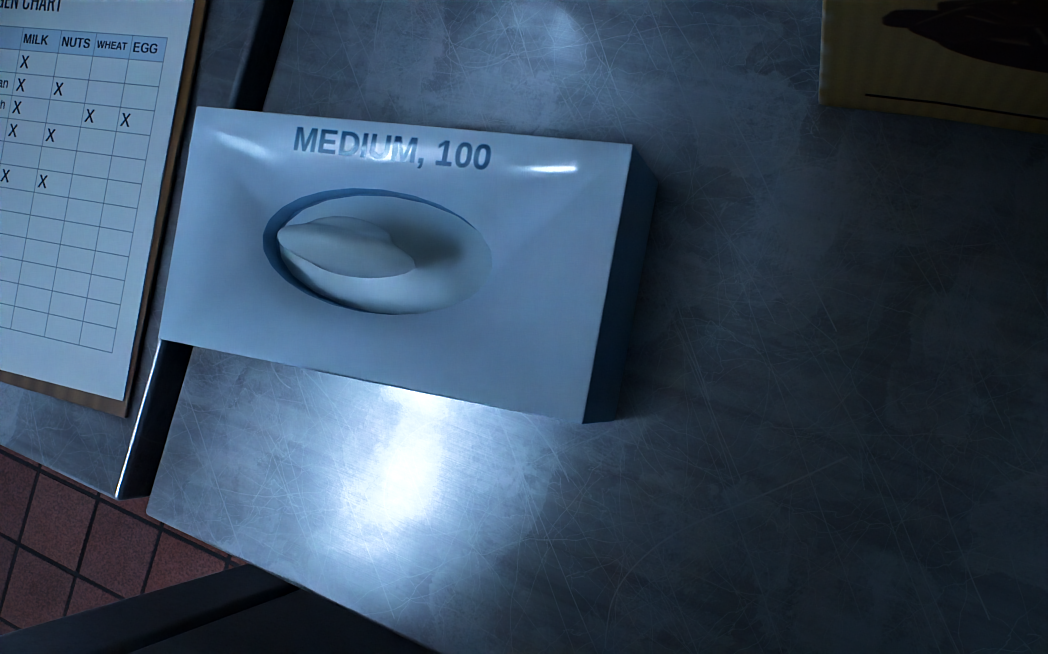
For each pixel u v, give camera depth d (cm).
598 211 38.7
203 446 54.0
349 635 61.9
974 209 39.9
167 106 55.1
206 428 53.9
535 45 47.4
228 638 55.8
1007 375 39.2
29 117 59.1
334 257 39.8
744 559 42.9
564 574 45.9
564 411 39.0
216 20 54.6
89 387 56.6
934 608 40.0
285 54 52.8
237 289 45.1
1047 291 38.8
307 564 51.2
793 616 42.0
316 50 52.1
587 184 39.0
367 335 42.5
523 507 46.8
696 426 43.8
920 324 40.5
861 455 41.2
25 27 59.4
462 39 48.9
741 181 43.5
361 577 50.0
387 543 49.5
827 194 42.1
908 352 40.6
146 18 55.9
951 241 40.2
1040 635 38.5
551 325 39.3
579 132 46.4
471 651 47.6
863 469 41.2
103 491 56.6
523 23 47.6
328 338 43.2
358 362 42.6
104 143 56.8
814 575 41.7
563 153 39.4
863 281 41.4
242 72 54.1
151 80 55.6
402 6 50.2
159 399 56.6
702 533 43.6
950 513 39.9
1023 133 39.3
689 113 44.4
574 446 45.9
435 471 48.6
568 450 46.1
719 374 43.5
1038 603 38.6
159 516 54.9
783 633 42.1
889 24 31.8
